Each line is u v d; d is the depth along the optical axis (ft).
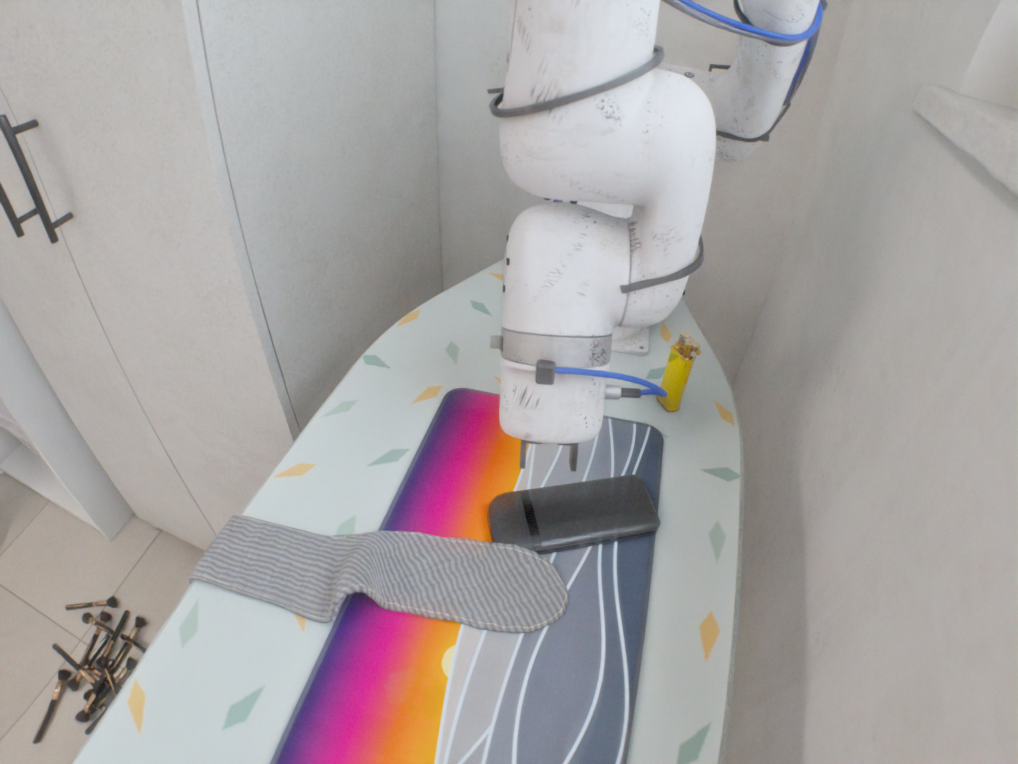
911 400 1.233
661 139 0.898
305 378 2.464
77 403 3.157
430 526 1.369
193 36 1.336
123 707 0.952
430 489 1.455
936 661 0.838
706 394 1.786
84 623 3.663
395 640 1.142
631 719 1.027
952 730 0.731
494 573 1.254
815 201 2.462
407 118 2.776
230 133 1.623
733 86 1.265
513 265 1.161
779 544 1.997
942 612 0.873
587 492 1.403
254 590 1.193
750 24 1.026
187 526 3.819
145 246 1.944
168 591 4.002
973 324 0.995
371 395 1.723
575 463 1.306
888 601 1.094
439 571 1.259
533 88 0.875
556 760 0.963
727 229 3.063
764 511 2.312
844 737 1.059
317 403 2.616
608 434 1.628
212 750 0.920
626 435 1.627
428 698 1.050
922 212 1.309
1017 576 0.700
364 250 2.717
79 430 3.454
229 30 1.456
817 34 1.085
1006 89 1.080
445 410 1.676
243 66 1.573
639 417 1.697
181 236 1.848
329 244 2.396
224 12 1.407
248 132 1.704
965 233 1.067
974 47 1.064
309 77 1.920
